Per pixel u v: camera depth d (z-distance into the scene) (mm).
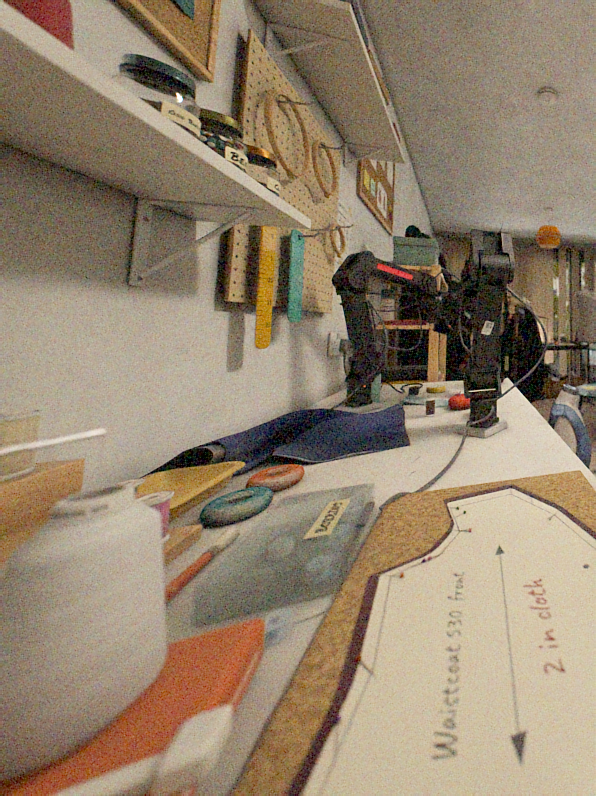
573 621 239
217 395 641
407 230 1566
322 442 639
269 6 733
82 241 410
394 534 346
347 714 182
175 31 517
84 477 418
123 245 459
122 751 150
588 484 453
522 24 1521
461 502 404
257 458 573
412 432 725
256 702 201
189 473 479
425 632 231
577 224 4454
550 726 176
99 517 164
